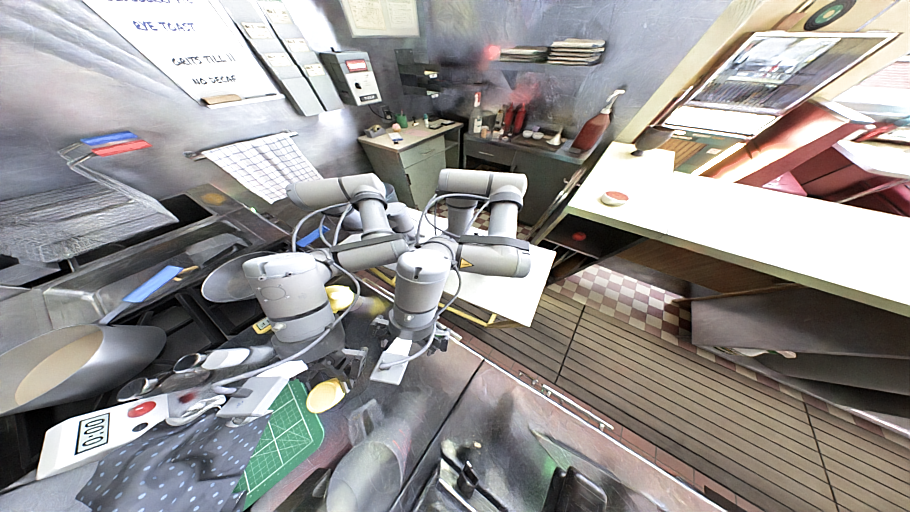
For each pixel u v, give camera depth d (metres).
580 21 0.876
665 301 1.364
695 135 1.850
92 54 0.550
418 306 0.214
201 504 0.258
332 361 0.258
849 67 1.315
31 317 0.457
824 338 0.722
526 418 0.343
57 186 0.625
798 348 0.758
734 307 1.037
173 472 0.263
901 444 0.893
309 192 0.342
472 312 1.300
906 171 1.299
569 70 0.851
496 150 1.322
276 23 0.755
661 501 0.283
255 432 0.315
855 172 1.861
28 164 0.573
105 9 0.525
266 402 0.174
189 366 0.320
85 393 0.336
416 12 1.092
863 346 0.644
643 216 0.688
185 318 0.499
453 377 0.384
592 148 1.187
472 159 1.640
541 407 0.354
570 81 1.057
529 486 0.292
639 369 1.085
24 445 0.317
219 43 0.686
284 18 0.763
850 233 0.636
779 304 0.892
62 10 0.494
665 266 1.142
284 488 0.289
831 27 1.407
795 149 1.397
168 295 0.503
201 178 0.855
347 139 1.237
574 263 1.120
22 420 0.337
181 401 0.356
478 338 1.199
